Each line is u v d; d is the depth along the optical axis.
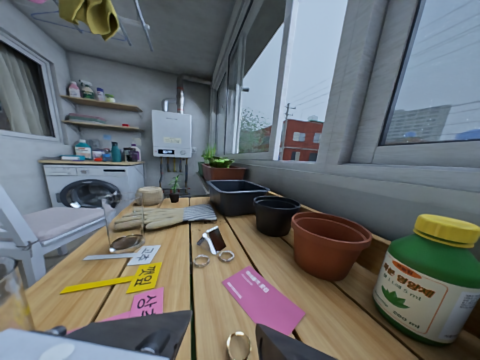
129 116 1.850
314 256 0.200
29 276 0.670
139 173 1.838
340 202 0.308
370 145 0.301
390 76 0.271
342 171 0.319
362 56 0.284
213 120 2.021
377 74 0.290
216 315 0.153
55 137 1.481
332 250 0.185
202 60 1.604
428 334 0.131
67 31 1.299
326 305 0.169
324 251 0.190
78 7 0.596
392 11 0.268
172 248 0.261
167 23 1.176
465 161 0.198
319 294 0.183
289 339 0.070
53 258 1.064
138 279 0.191
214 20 1.132
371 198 0.256
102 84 1.698
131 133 1.898
